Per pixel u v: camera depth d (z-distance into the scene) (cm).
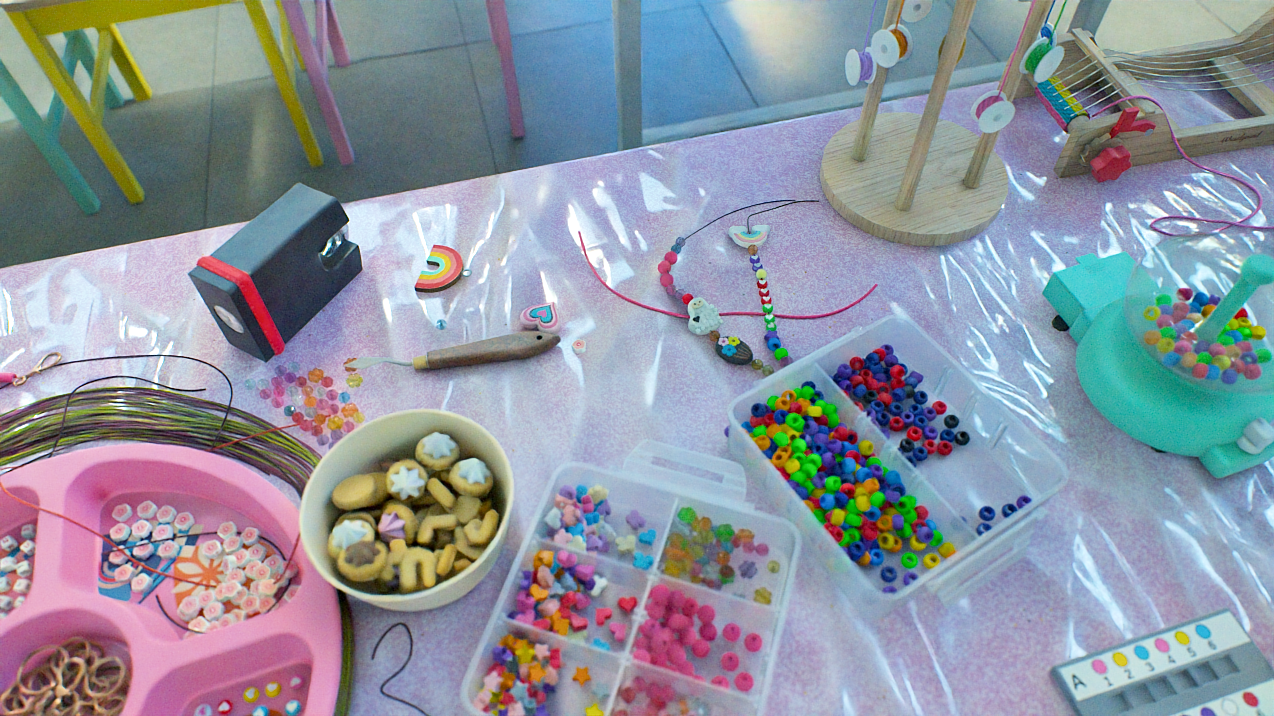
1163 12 211.2
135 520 50.1
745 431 50.7
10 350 58.3
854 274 60.8
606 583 46.6
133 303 60.6
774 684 44.0
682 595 44.4
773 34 208.9
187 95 199.4
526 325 58.1
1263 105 68.9
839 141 67.3
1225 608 45.1
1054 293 57.5
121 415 54.9
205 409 55.0
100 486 50.3
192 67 206.1
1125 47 202.7
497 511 49.1
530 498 50.7
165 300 60.7
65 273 62.5
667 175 67.4
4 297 61.3
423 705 43.8
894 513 48.2
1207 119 70.2
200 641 42.9
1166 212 63.8
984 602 46.3
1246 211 63.7
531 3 219.5
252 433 53.4
